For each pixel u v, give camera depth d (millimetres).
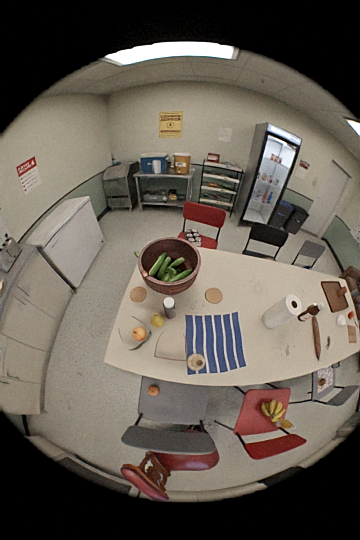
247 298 781
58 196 1249
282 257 2082
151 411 578
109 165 2105
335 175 1353
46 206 1099
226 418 807
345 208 1699
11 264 568
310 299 785
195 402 638
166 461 292
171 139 1762
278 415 455
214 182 2389
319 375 632
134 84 640
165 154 1793
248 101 888
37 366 651
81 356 1053
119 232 2187
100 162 1815
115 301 1481
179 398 652
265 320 667
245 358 578
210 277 855
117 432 615
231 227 2426
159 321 615
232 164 2014
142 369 531
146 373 522
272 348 602
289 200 2261
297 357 553
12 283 514
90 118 932
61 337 1117
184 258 786
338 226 2115
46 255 961
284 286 844
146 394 650
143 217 2464
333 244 2372
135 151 1961
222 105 1085
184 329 664
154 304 732
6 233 565
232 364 563
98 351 1127
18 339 512
